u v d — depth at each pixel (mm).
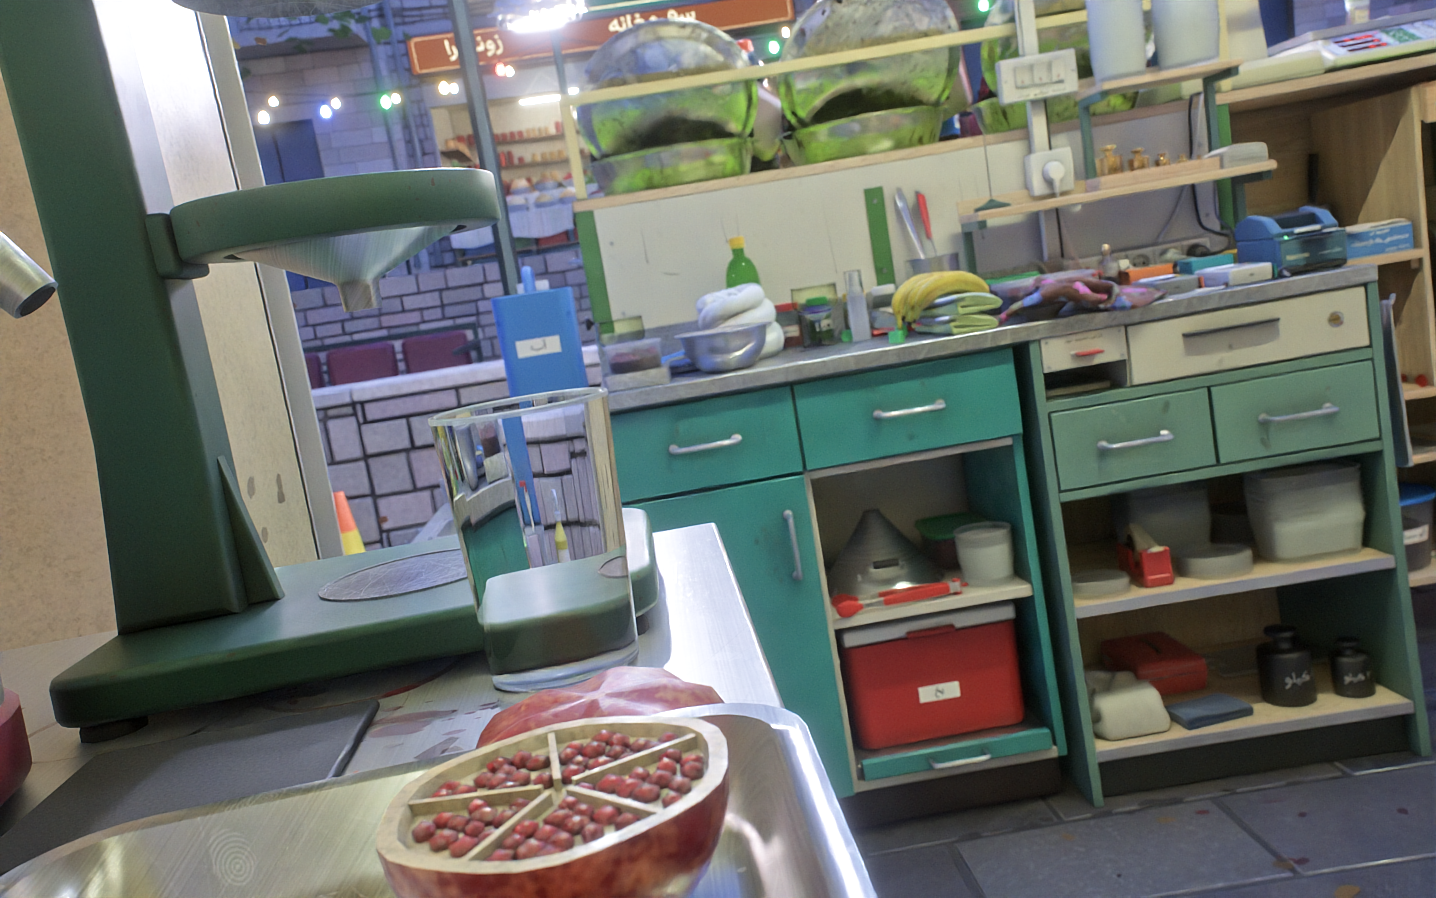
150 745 527
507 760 332
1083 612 2291
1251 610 2776
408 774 369
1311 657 2403
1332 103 3180
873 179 2662
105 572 935
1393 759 2371
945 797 2394
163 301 606
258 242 561
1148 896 2027
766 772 356
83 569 934
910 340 2267
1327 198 3139
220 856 364
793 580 2251
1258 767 2384
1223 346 2252
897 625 2361
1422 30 2835
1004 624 2377
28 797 507
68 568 933
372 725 517
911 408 2233
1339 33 2875
